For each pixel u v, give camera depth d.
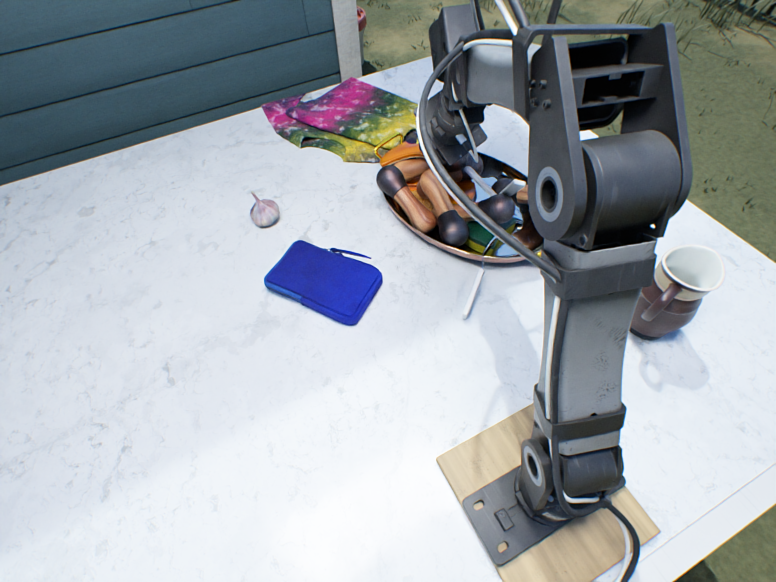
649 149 0.245
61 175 0.874
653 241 0.269
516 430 0.517
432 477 0.502
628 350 0.587
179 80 1.120
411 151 0.735
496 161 0.783
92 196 0.831
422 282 0.672
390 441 0.529
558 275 0.278
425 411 0.549
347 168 0.847
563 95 0.237
